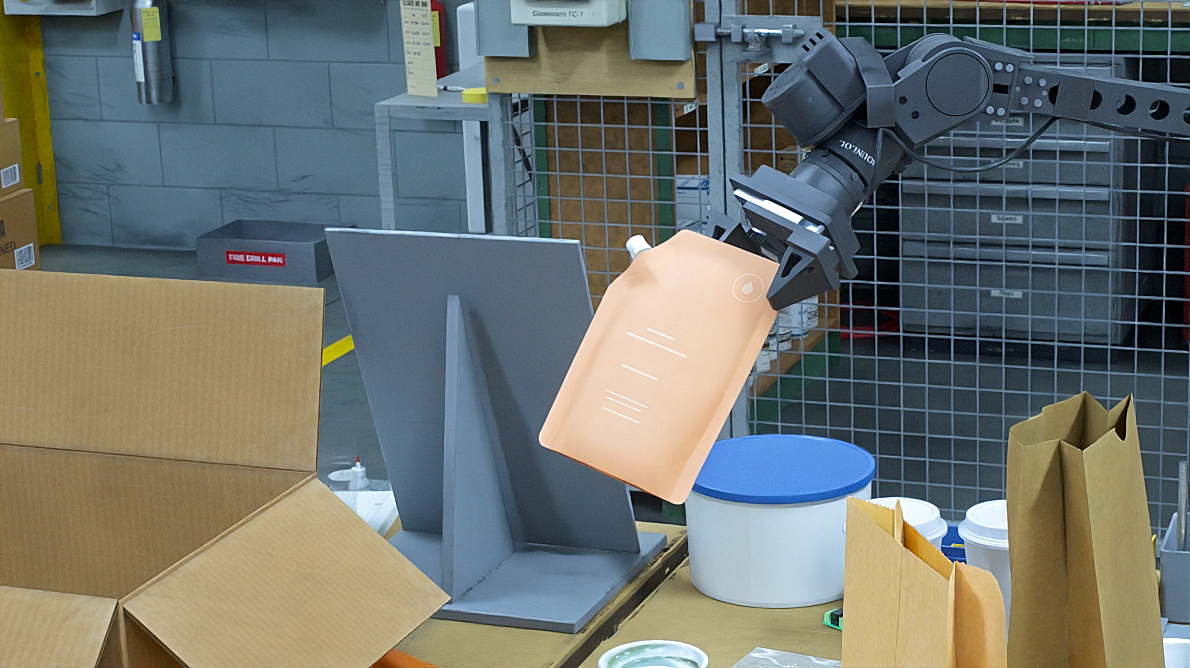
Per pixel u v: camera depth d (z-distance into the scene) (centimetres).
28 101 792.2
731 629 231.4
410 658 214.3
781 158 600.8
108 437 208.4
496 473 244.8
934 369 627.2
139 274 760.1
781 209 190.4
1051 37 605.5
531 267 231.3
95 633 174.0
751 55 480.6
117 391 207.9
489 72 500.3
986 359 634.0
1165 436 567.7
